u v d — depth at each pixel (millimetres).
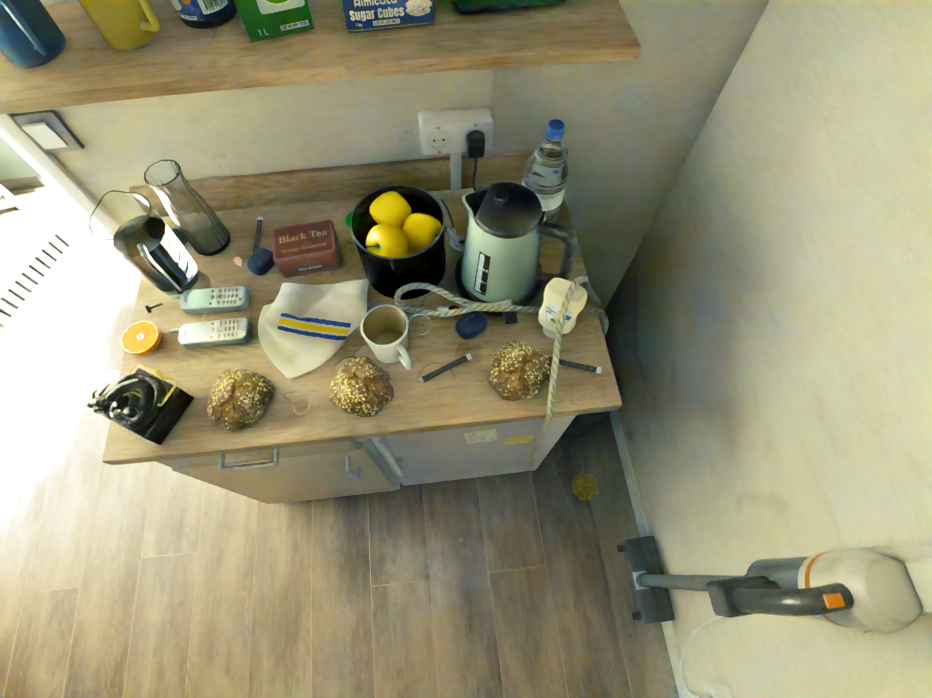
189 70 586
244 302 934
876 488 680
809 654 845
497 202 782
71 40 617
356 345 917
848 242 688
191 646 1436
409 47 605
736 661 1089
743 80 872
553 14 640
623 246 1394
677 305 1215
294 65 589
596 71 872
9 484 1643
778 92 789
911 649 638
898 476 642
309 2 651
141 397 773
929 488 598
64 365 1848
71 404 1777
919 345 596
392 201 863
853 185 668
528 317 946
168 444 830
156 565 1536
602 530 1594
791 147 776
